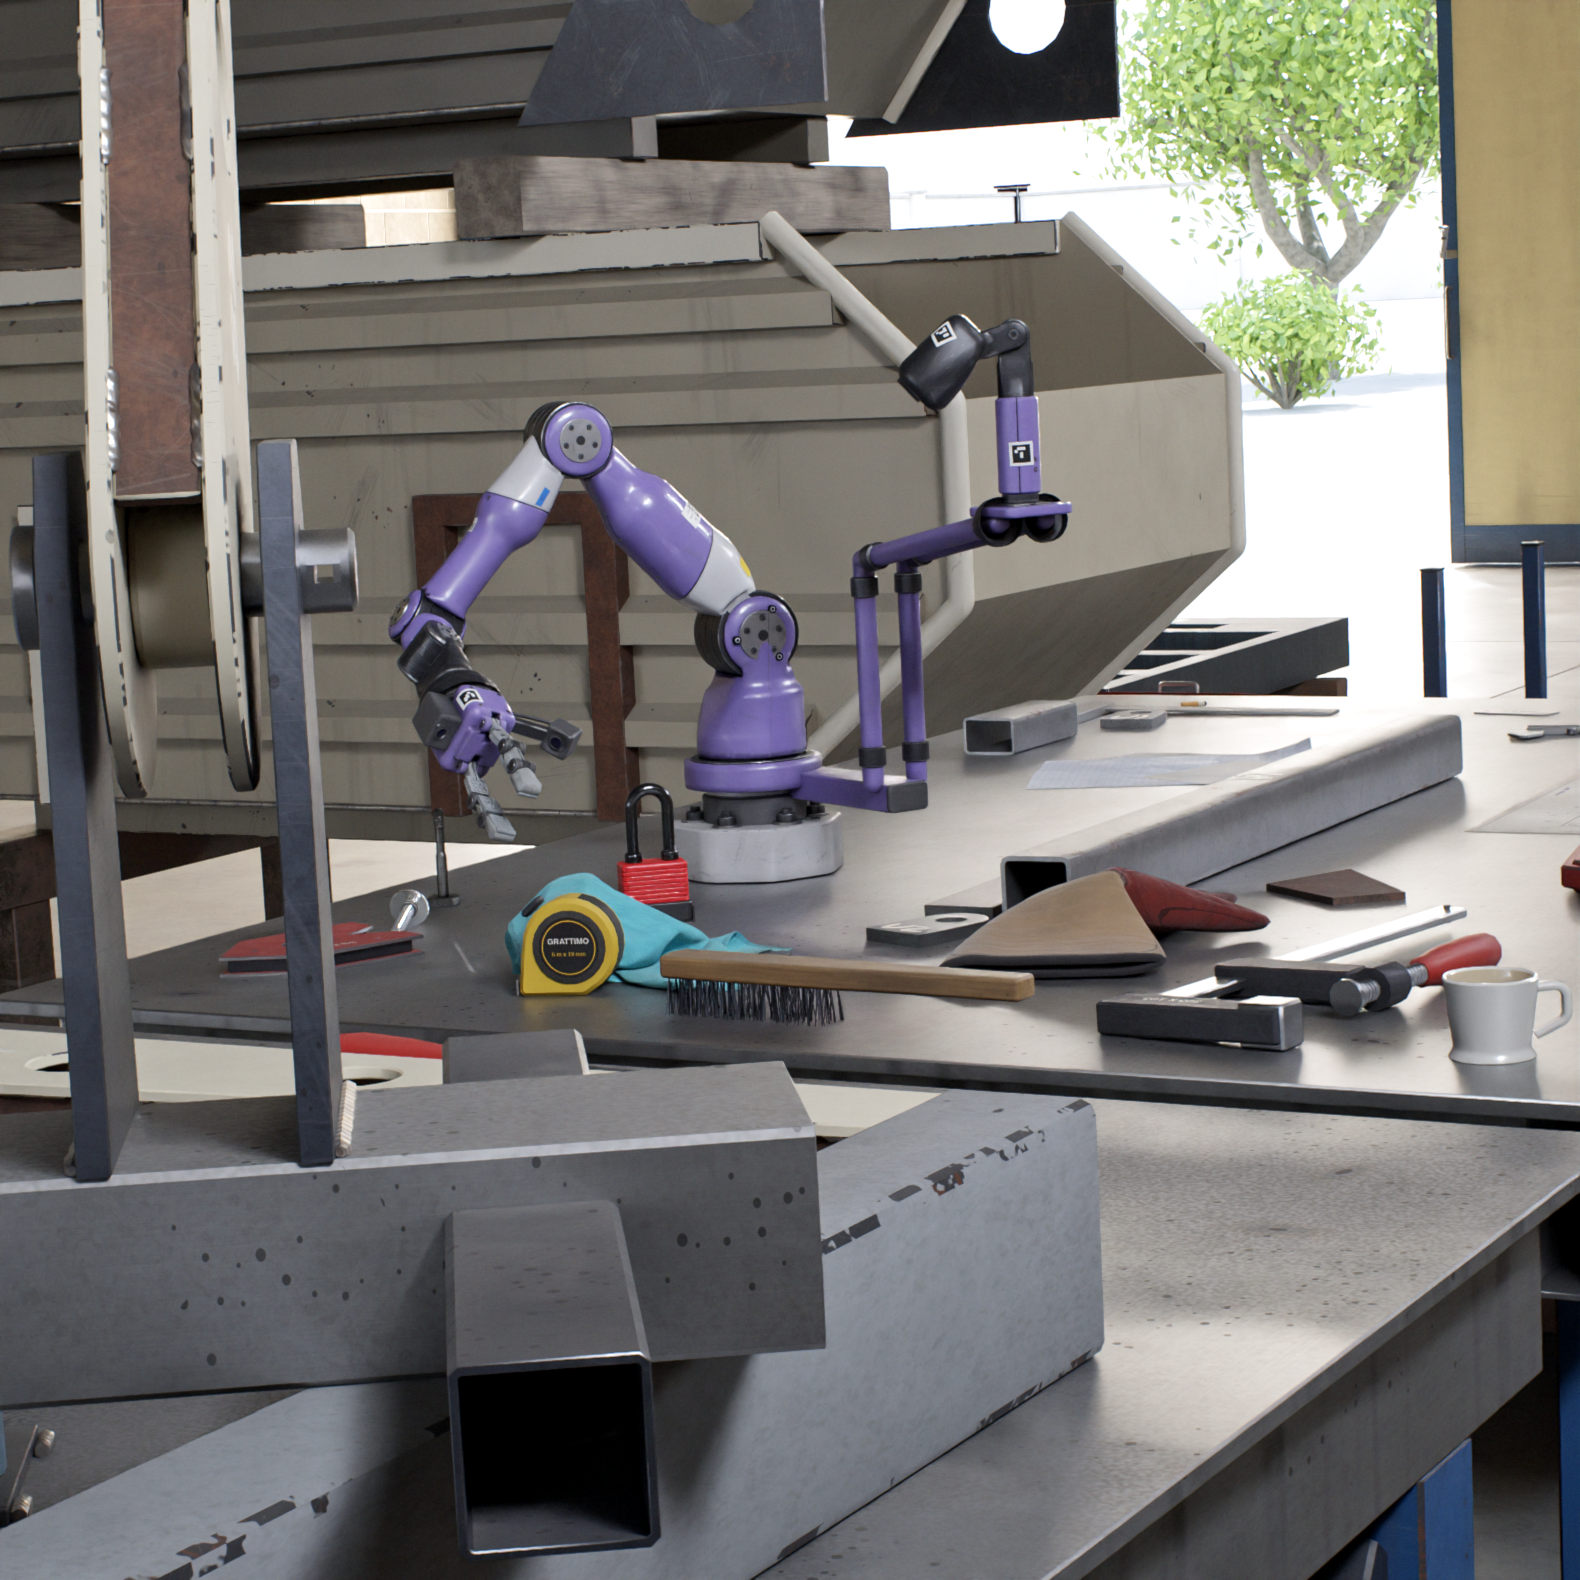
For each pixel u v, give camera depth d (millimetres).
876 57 6326
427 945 2856
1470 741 3789
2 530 6287
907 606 2999
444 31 5680
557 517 5670
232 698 1210
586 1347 1071
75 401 6161
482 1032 2497
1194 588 6307
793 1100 1300
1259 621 10881
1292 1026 2298
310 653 1303
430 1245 1247
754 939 2808
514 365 5717
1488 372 17006
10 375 6229
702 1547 1345
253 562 1256
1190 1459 1503
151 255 1236
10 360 6175
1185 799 3028
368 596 5920
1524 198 16804
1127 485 5874
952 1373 1522
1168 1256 1822
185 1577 1082
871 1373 1459
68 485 1233
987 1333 1550
